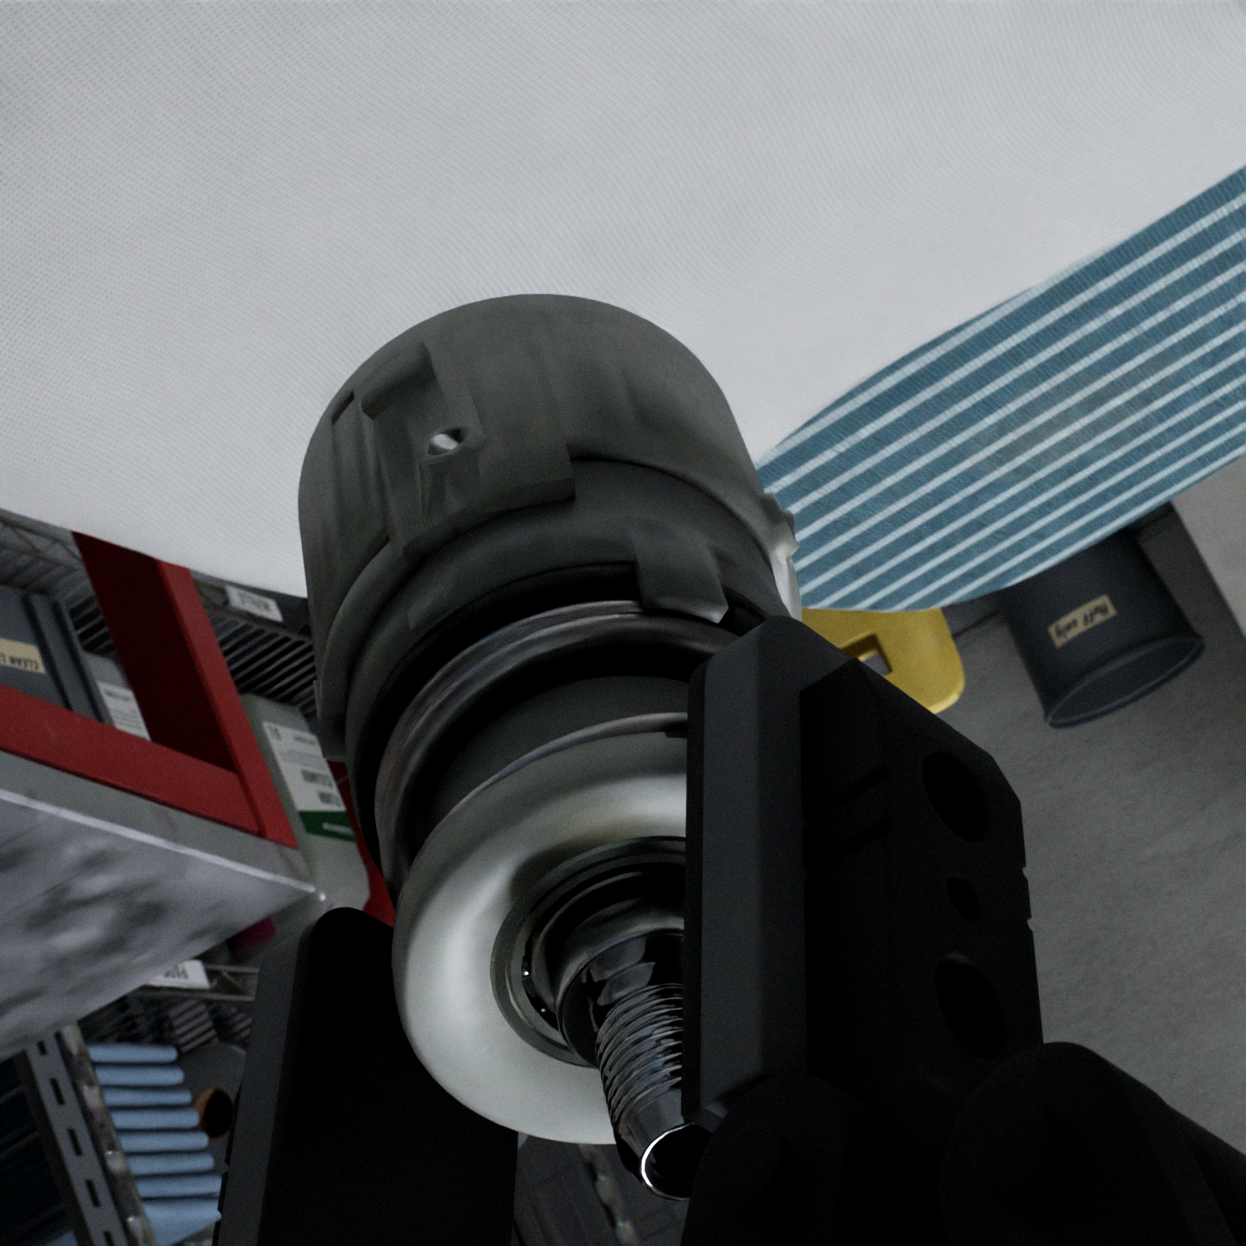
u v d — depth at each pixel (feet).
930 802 0.517
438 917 0.565
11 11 1.267
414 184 1.569
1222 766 12.045
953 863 0.512
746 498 0.669
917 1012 0.476
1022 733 12.458
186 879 2.567
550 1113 0.608
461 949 0.574
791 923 0.501
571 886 0.572
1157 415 2.565
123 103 1.372
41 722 2.328
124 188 1.439
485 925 0.573
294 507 1.888
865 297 2.003
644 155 1.659
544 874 0.569
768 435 2.163
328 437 0.709
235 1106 0.640
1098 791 12.263
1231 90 1.953
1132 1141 0.390
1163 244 2.175
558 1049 0.600
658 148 1.659
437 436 0.652
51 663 7.044
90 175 1.415
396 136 1.515
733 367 2.015
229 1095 6.906
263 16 1.357
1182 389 2.527
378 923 0.646
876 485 2.398
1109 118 1.906
